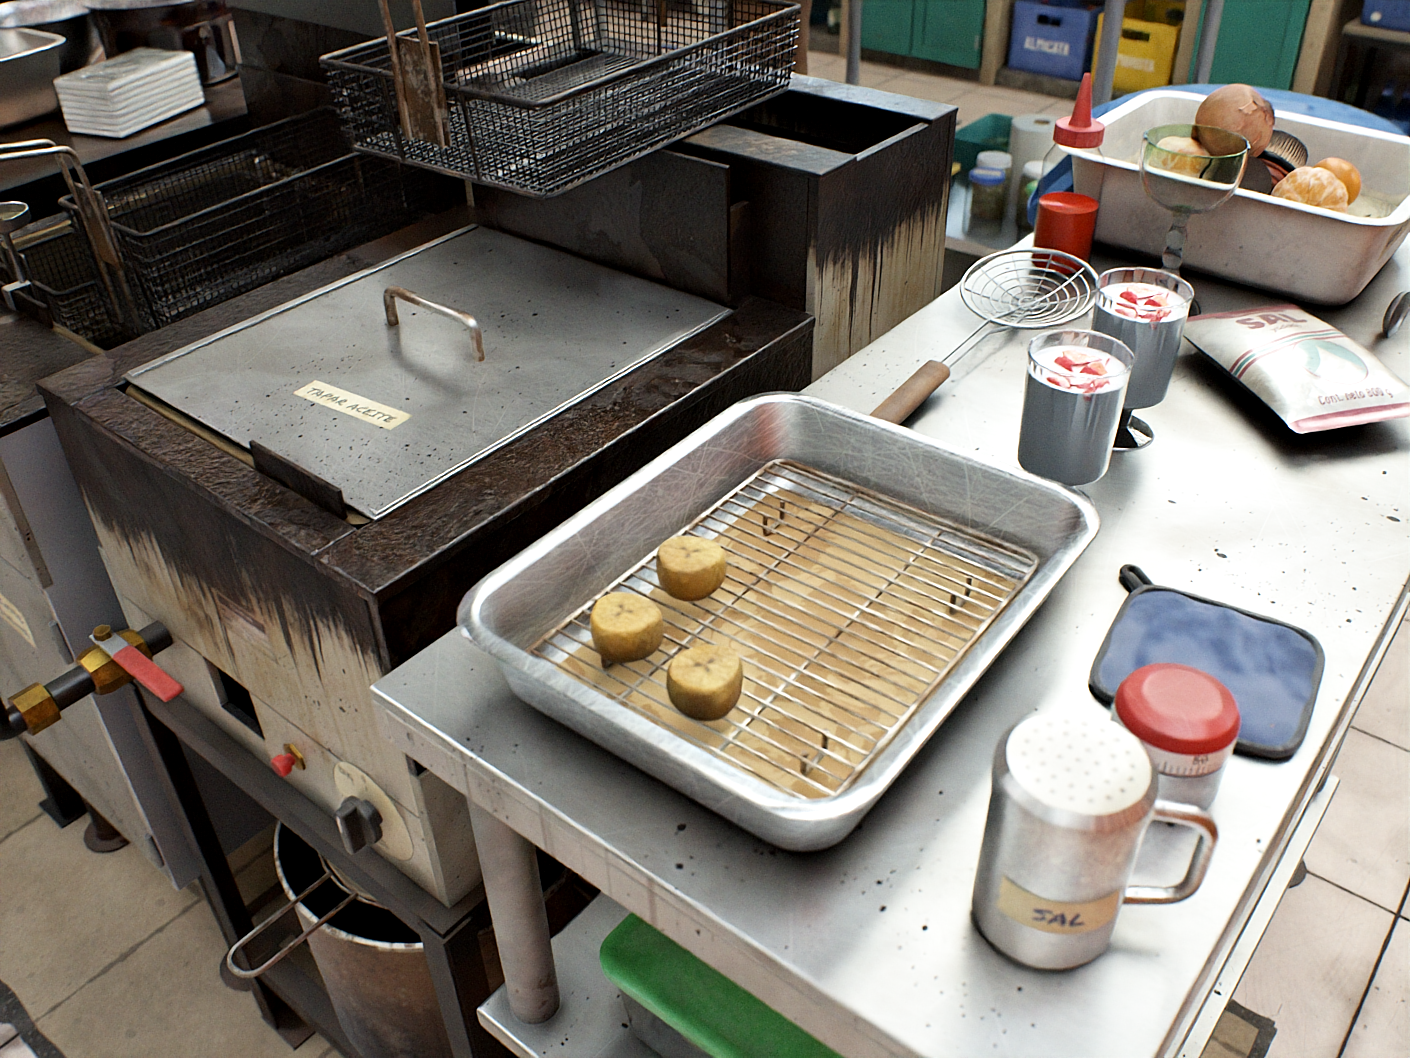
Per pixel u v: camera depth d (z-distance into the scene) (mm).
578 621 743
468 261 1152
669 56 981
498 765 662
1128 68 4375
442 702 702
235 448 895
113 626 1191
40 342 1157
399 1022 1209
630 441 905
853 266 1075
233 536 860
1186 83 4189
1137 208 1143
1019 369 1008
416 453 877
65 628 1149
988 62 4653
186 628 1031
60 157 1129
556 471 859
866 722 674
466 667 726
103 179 1516
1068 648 729
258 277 1242
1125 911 576
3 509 1071
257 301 1100
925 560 792
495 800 674
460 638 748
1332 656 717
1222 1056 1453
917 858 605
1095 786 503
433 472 852
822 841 585
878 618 746
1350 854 1693
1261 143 1131
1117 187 1144
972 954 559
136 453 909
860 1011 537
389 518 817
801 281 1044
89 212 1162
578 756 666
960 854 606
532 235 1189
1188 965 551
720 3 3058
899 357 1029
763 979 576
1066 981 546
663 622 747
